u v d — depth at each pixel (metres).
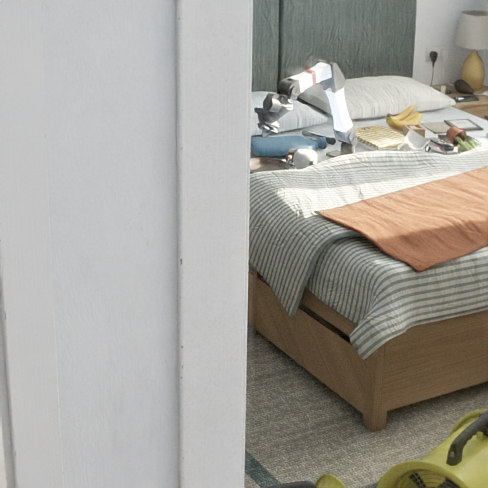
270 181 4.697
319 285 4.297
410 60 6.329
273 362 4.692
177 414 1.756
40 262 1.545
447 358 4.263
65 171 1.535
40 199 1.514
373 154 4.938
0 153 1.466
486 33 6.303
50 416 1.633
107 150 1.554
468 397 4.442
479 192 4.626
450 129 5.347
